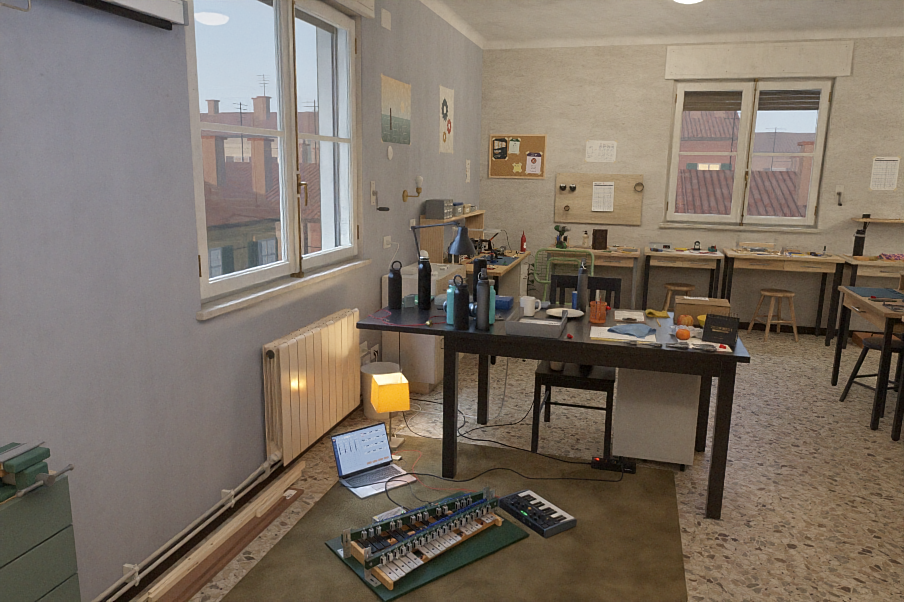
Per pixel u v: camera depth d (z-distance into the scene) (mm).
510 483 3175
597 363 2904
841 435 3861
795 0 4823
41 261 1869
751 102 6084
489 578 2433
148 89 2224
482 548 2596
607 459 3362
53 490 1328
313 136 3430
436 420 3979
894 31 5656
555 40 6410
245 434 2943
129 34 2126
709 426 3962
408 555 2482
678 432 3286
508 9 5252
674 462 3320
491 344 3024
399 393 3459
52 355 1926
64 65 1897
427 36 4969
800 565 2570
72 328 1989
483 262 3425
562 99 6524
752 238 6280
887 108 5784
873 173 5905
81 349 2027
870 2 4841
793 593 2397
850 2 4851
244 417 2926
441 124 5465
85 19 1957
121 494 2233
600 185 6549
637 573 2482
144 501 2344
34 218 1838
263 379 3058
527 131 6675
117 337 2166
